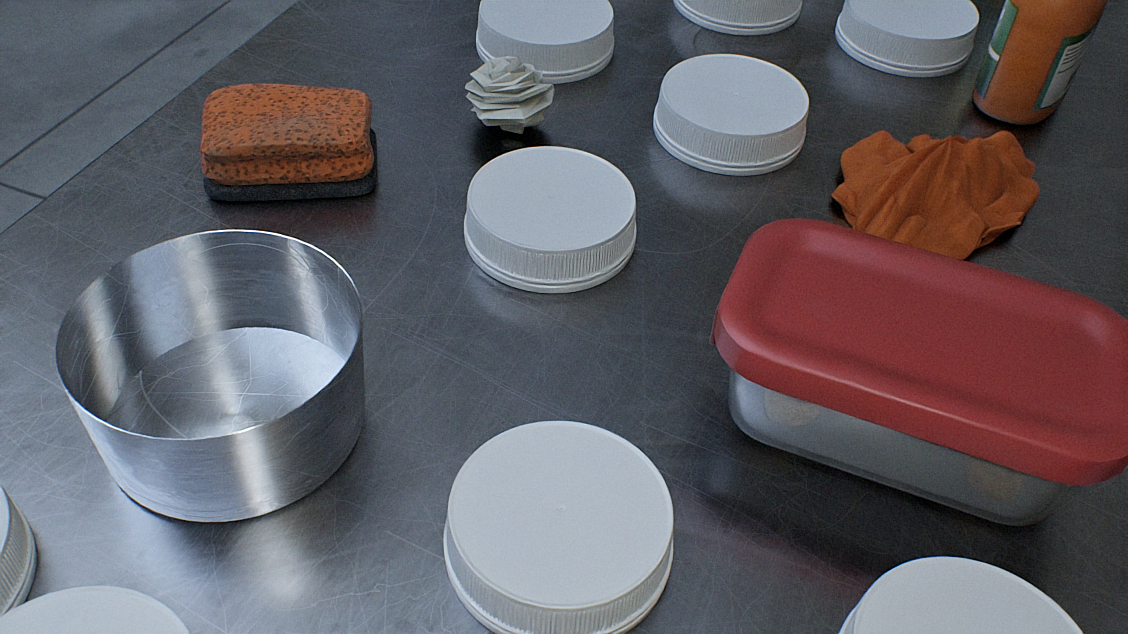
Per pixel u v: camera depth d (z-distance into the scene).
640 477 0.425
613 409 0.486
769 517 0.447
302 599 0.409
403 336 0.513
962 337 0.439
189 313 0.492
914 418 0.410
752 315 0.439
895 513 0.451
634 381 0.499
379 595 0.412
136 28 2.328
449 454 0.463
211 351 0.496
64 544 0.422
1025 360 0.431
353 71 0.680
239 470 0.407
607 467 0.428
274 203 0.581
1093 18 0.625
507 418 0.479
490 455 0.430
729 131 0.604
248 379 0.485
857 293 0.455
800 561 0.432
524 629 0.393
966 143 0.580
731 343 0.431
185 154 0.609
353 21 0.725
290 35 0.708
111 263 0.540
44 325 0.507
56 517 0.431
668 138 0.628
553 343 0.514
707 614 0.413
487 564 0.393
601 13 0.694
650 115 0.659
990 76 0.658
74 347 0.435
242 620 0.402
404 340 0.511
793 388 0.425
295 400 0.477
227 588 0.411
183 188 0.586
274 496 0.428
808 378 0.418
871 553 0.436
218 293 0.492
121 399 0.473
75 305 0.435
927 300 0.454
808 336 0.435
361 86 0.668
